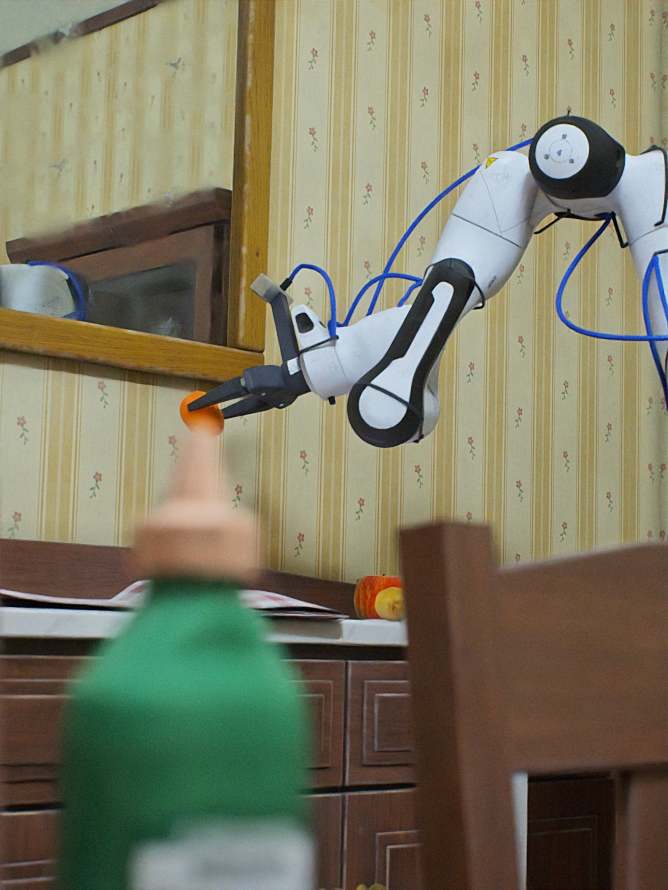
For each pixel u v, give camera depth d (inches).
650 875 33.27
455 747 29.69
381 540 111.94
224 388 90.59
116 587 94.55
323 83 110.87
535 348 124.12
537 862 89.59
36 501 93.63
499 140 122.77
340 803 80.52
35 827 68.84
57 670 70.03
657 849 33.59
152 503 99.13
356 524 110.45
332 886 79.83
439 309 86.09
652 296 83.84
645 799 33.62
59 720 69.60
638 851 33.15
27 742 68.48
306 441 107.86
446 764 29.80
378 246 113.47
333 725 80.52
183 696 14.90
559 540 124.65
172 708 14.82
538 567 32.34
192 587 15.44
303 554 107.08
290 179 108.31
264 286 91.49
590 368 128.45
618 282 131.54
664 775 34.21
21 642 69.89
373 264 113.03
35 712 68.83
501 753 30.29
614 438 129.97
